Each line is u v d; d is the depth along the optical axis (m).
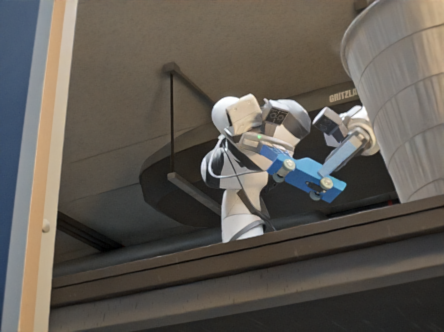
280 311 0.951
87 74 4.063
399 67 0.896
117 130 4.588
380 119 0.930
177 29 3.753
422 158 0.862
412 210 0.750
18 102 0.787
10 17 0.860
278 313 0.959
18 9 0.859
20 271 0.683
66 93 0.843
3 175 0.749
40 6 0.842
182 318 0.848
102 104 4.329
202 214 4.164
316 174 1.457
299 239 0.793
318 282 0.775
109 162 4.940
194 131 3.915
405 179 0.888
